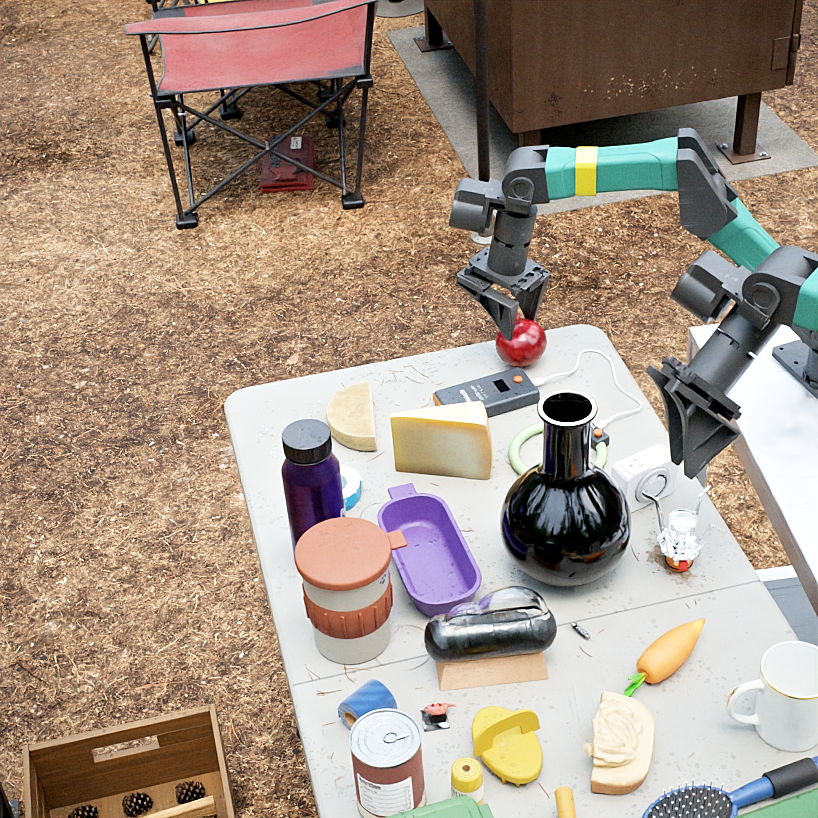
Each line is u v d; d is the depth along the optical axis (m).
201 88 3.846
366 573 1.606
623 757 1.513
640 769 1.520
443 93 4.549
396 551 1.841
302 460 1.698
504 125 4.351
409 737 1.475
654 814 1.489
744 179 4.017
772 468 1.964
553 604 1.759
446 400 2.056
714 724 1.599
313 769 1.583
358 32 3.963
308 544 1.647
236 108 4.507
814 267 1.531
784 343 2.174
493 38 3.828
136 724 2.335
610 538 1.702
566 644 1.706
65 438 3.263
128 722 2.593
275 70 3.967
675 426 1.652
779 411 2.061
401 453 1.950
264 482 1.972
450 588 1.785
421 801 1.515
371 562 1.618
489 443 1.907
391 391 2.120
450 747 1.595
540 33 3.664
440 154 4.234
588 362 2.149
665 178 1.907
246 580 2.865
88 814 2.369
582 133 4.281
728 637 1.700
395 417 1.911
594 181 1.934
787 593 2.408
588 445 1.671
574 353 2.169
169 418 3.299
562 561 1.697
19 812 2.450
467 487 1.940
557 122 3.838
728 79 3.885
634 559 1.813
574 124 4.330
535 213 2.004
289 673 1.696
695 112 4.346
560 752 1.581
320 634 1.682
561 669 1.675
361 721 1.495
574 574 1.709
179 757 2.402
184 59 4.032
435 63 4.729
